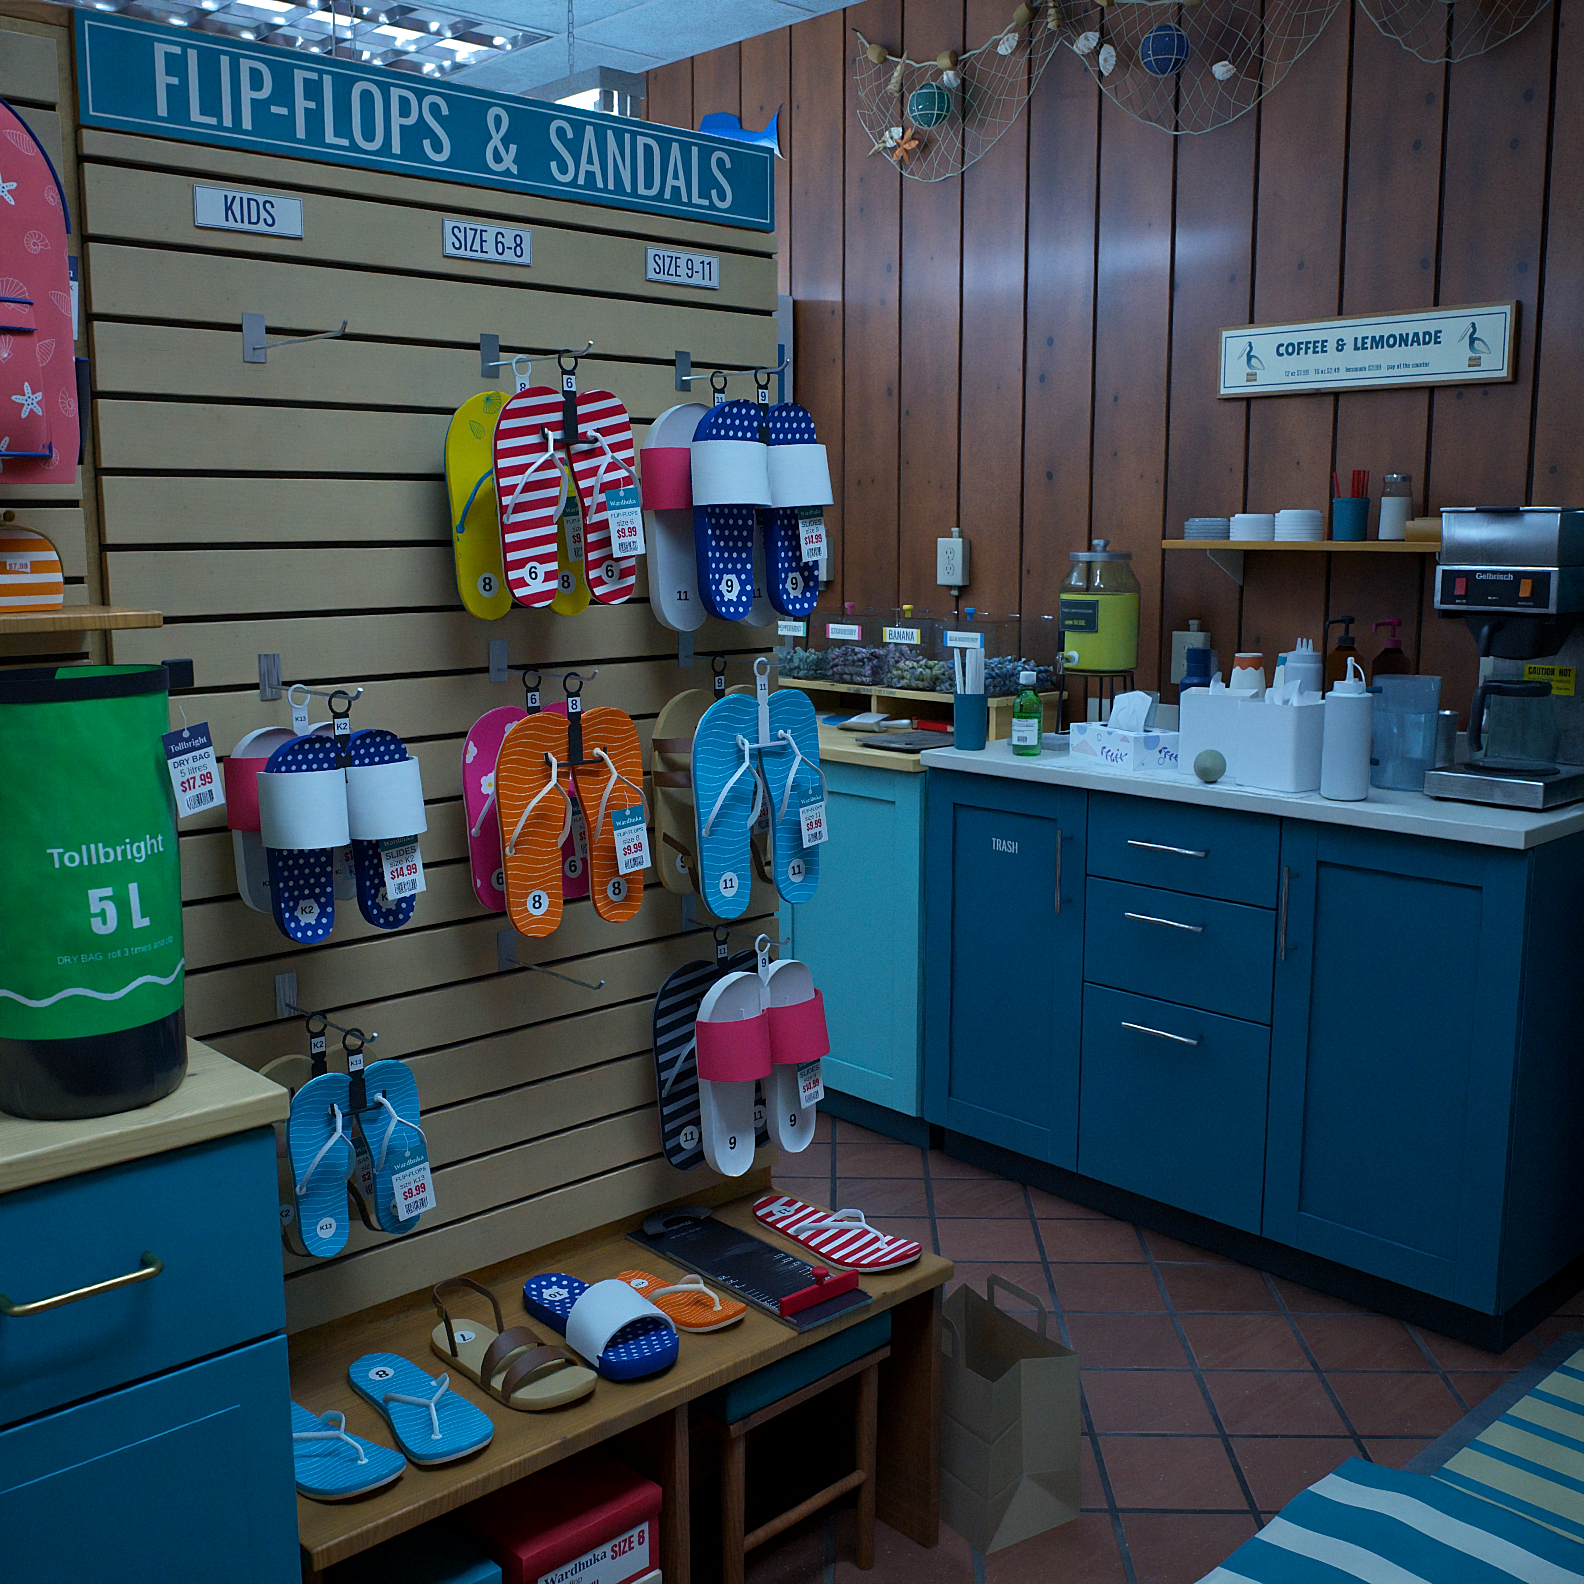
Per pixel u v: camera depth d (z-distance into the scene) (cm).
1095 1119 329.6
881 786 363.1
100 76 161.5
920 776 354.6
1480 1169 271.7
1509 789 275.3
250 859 174.1
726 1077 208.9
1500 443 313.2
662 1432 192.8
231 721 178.0
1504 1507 234.3
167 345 168.6
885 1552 226.0
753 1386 199.7
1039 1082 340.3
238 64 170.8
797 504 205.1
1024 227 388.9
